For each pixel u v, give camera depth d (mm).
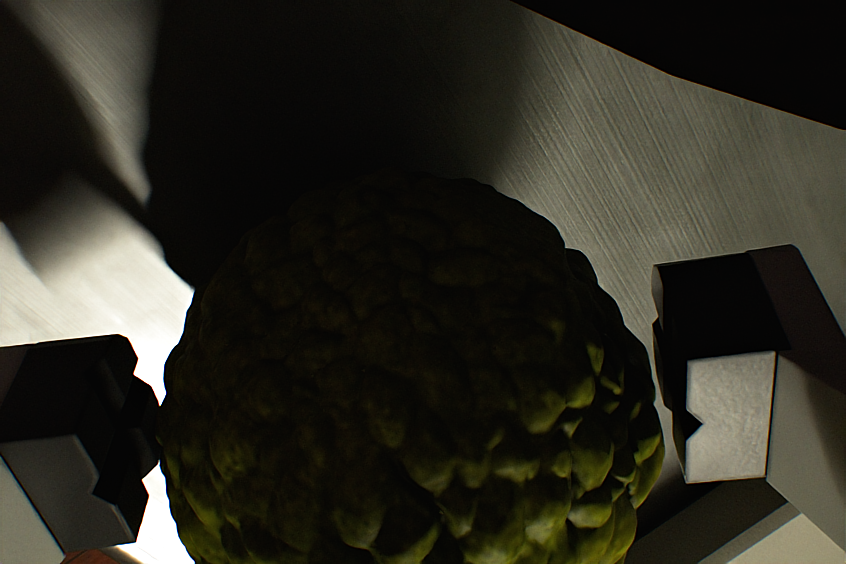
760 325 89
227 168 121
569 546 92
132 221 121
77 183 116
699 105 137
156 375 135
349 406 86
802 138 146
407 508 85
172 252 125
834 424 83
